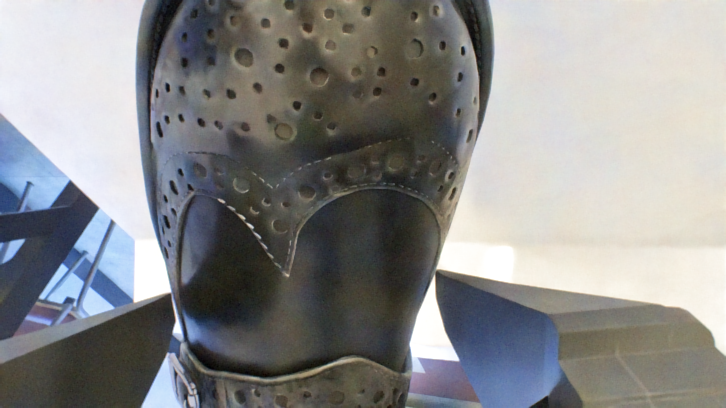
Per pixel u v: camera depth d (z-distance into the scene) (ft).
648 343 0.341
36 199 8.491
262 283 0.497
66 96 1.643
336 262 0.484
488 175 1.445
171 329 0.573
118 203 2.057
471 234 1.656
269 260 0.487
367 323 0.512
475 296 0.468
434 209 0.494
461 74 0.447
